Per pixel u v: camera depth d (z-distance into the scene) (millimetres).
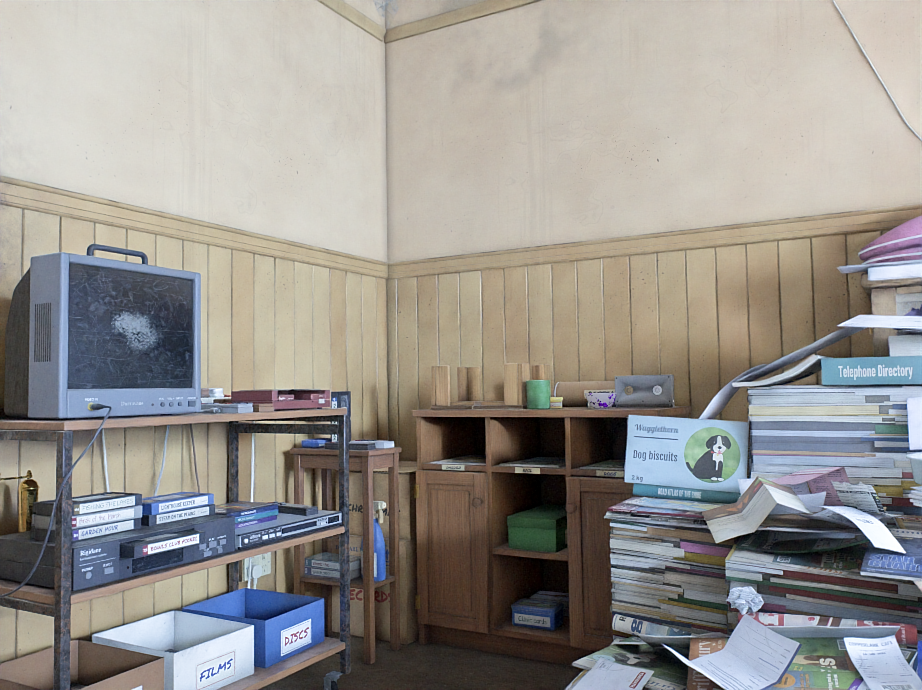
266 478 2631
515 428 2726
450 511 2604
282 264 2742
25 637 1904
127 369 1703
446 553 2605
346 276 3053
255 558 2531
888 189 2412
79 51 2109
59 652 1487
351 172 3126
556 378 2907
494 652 2562
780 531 1693
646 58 2802
